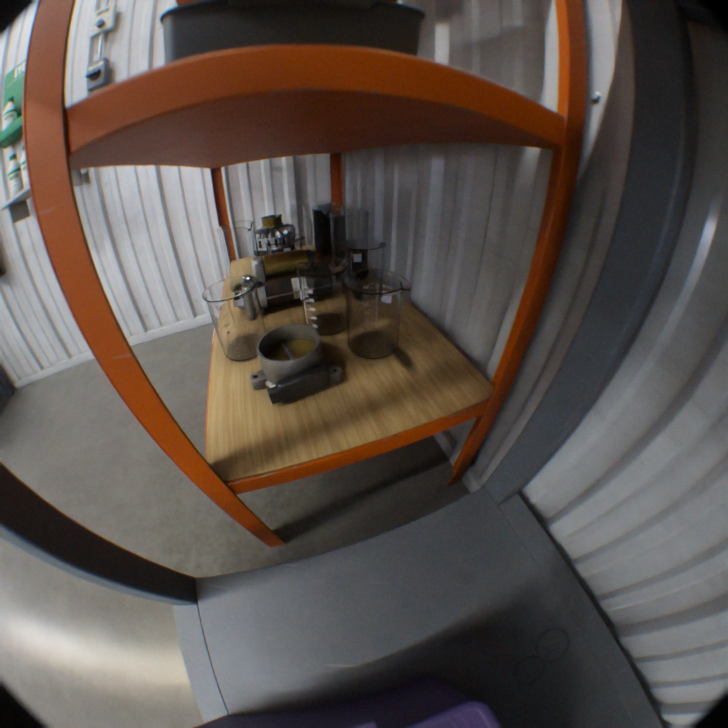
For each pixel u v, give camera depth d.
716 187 0.066
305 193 0.965
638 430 0.208
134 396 0.168
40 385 0.754
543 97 0.188
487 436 0.503
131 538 0.408
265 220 0.688
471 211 0.395
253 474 0.296
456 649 0.208
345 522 0.518
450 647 0.212
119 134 0.077
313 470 0.327
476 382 0.420
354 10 0.106
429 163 0.418
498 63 0.207
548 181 0.231
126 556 0.164
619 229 0.140
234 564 0.423
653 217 0.109
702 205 0.088
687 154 0.065
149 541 0.417
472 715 0.084
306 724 0.098
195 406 0.751
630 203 0.122
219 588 0.262
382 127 0.245
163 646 0.238
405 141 0.388
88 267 0.104
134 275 0.854
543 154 0.219
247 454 0.317
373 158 0.605
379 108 0.153
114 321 0.132
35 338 0.696
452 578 0.290
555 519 0.328
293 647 0.213
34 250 0.518
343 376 0.430
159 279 0.914
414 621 0.246
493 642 0.207
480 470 0.545
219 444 0.325
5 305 0.504
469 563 0.305
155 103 0.073
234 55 0.073
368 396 0.398
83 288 0.109
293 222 1.006
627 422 0.223
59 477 0.460
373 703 0.134
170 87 0.071
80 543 0.112
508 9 0.124
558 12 0.075
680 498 0.144
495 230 0.354
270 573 0.293
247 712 0.121
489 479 0.388
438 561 0.312
